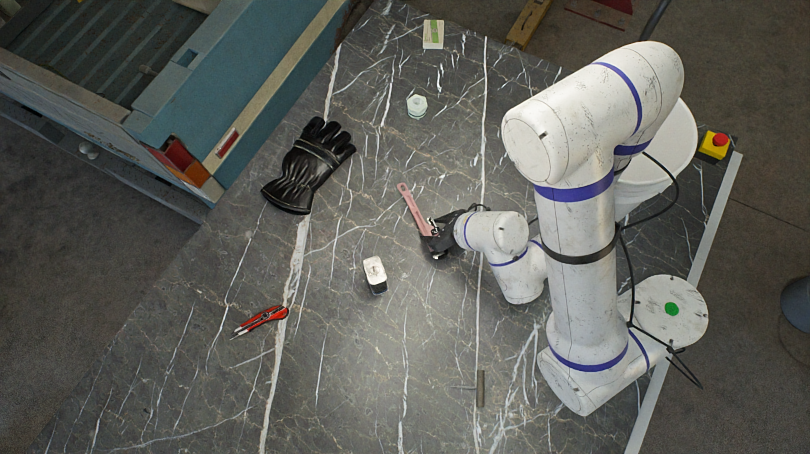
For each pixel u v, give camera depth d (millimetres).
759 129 2552
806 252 2292
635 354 1002
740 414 2031
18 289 2309
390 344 1291
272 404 1240
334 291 1349
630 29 2827
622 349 933
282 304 1339
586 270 790
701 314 1019
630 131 661
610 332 916
